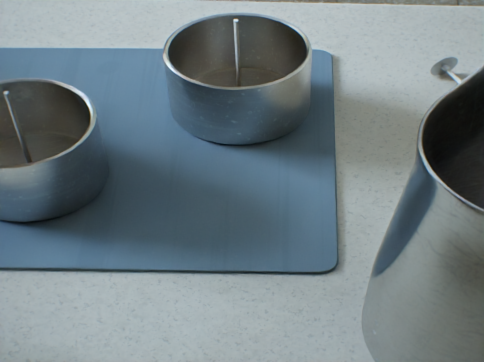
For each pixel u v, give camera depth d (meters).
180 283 0.418
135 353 0.393
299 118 0.479
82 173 0.431
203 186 0.457
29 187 0.420
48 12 0.562
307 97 0.477
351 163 0.468
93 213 0.445
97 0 0.569
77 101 0.448
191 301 0.411
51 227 0.440
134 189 0.456
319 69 0.517
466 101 0.334
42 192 0.425
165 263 0.423
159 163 0.468
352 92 0.506
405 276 0.335
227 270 0.420
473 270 0.305
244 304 0.409
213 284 0.417
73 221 0.442
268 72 0.510
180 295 0.413
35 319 0.406
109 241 0.433
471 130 0.350
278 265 0.421
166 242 0.432
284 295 0.412
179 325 0.402
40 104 0.462
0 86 0.449
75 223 0.441
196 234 0.435
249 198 0.450
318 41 0.537
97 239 0.434
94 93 0.506
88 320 0.405
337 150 0.475
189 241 0.432
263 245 0.430
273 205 0.447
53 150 0.471
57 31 0.549
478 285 0.308
